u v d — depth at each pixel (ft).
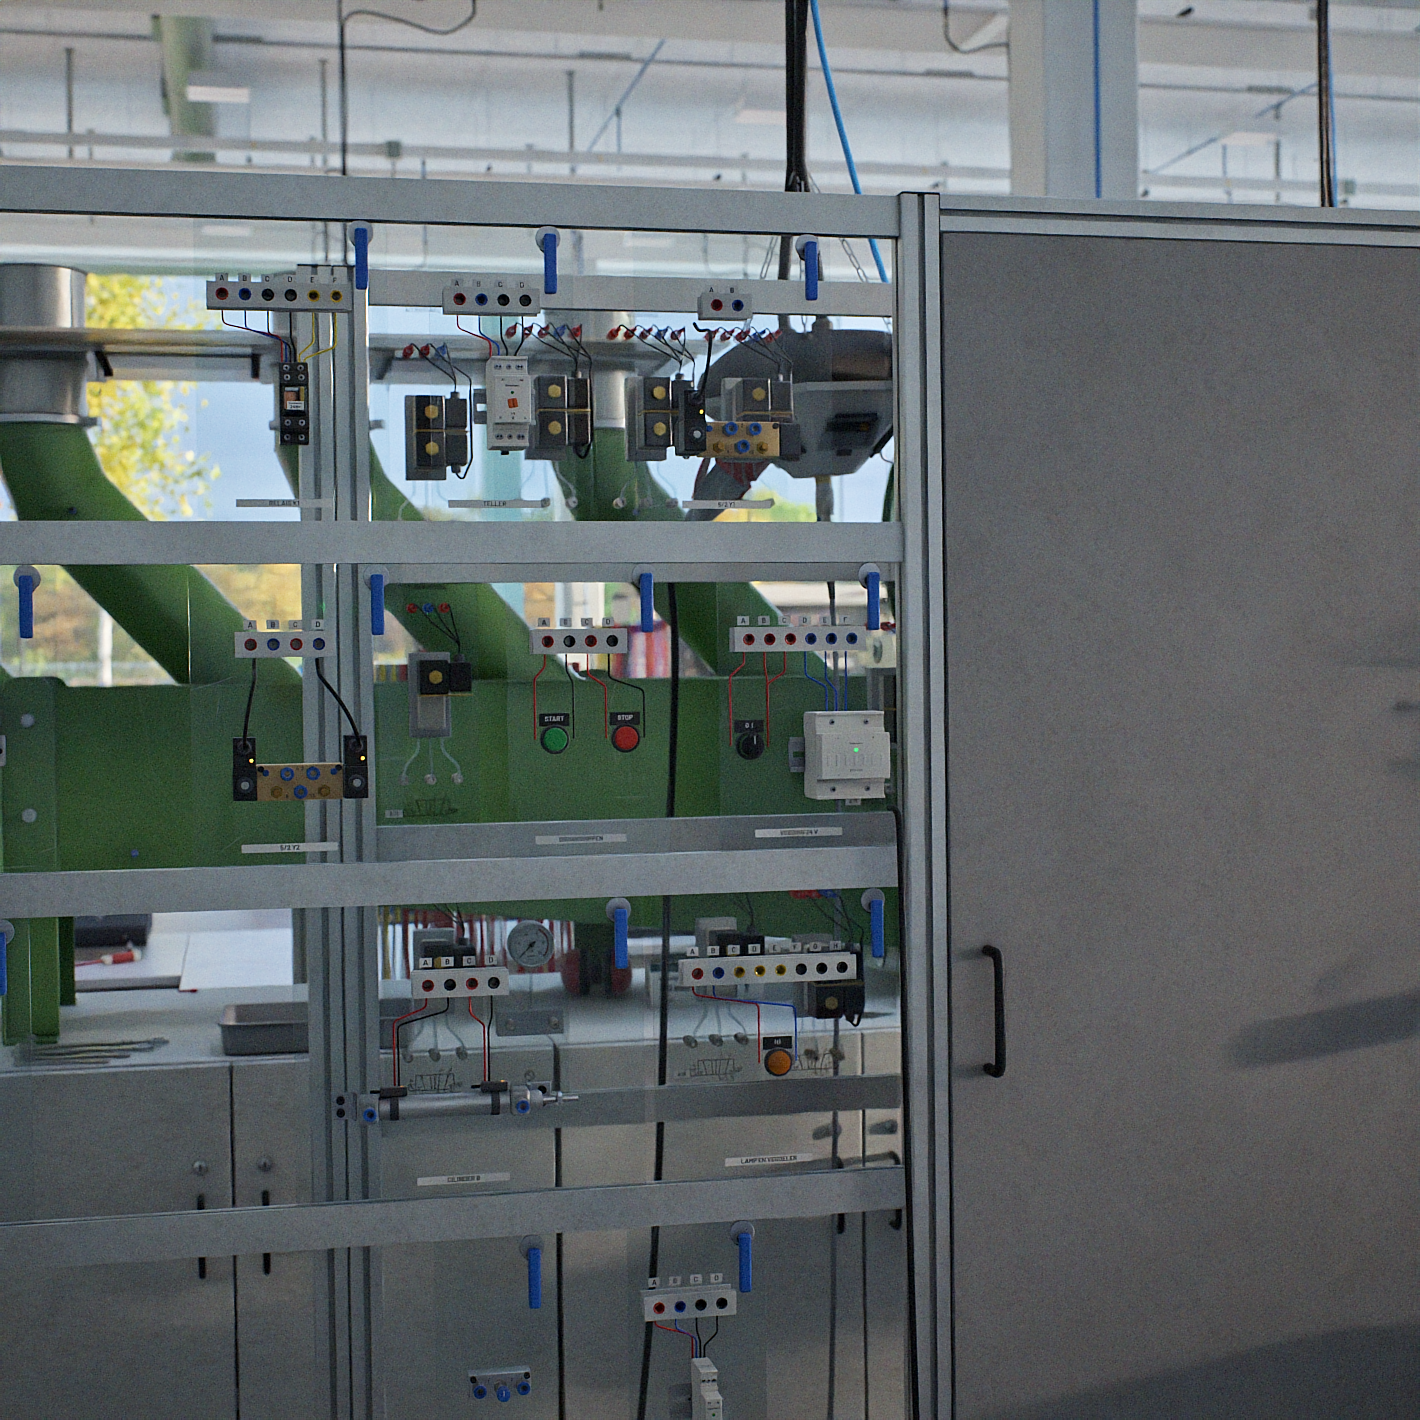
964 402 7.146
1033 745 7.217
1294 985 7.437
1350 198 67.651
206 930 39.461
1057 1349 7.271
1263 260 7.368
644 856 6.975
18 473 11.467
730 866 7.037
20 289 11.414
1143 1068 7.322
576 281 8.482
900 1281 11.247
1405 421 7.493
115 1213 10.384
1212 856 7.363
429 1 47.394
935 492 7.133
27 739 11.154
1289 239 7.394
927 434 7.126
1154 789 7.313
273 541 6.705
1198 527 7.333
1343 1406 7.504
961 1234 7.191
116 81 63.013
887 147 72.445
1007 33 50.347
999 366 7.170
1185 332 7.311
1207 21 50.051
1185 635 7.329
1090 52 31.288
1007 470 7.182
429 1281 10.716
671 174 76.031
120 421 147.611
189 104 58.317
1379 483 7.476
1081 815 7.258
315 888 6.750
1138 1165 7.324
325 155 60.987
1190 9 49.568
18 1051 10.666
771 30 49.884
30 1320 10.306
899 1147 11.234
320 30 58.293
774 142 71.554
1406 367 7.491
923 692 7.169
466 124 68.634
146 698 11.297
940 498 7.138
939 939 7.162
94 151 71.445
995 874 7.196
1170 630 7.317
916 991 7.147
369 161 73.452
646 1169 10.945
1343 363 7.439
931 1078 7.197
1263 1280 7.431
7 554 6.535
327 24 57.759
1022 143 32.060
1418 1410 7.567
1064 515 7.228
